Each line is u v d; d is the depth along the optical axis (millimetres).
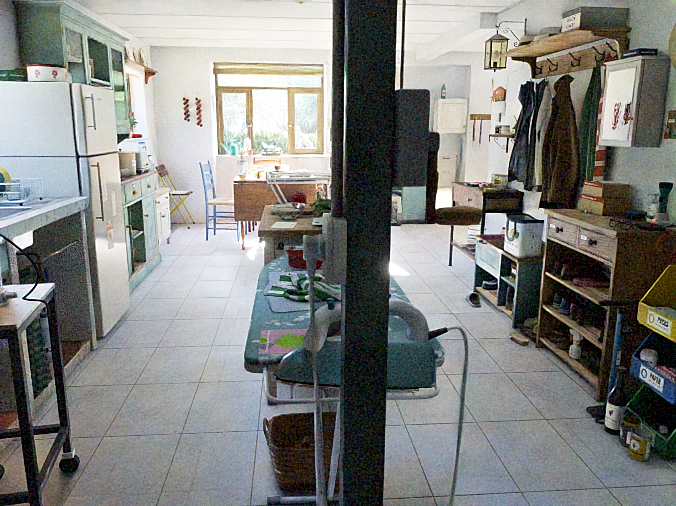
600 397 2718
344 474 809
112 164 3605
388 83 691
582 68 3519
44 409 2624
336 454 1674
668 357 2461
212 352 3299
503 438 2403
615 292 2601
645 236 2539
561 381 2950
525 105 4113
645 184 2958
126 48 6075
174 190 7604
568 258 3284
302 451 1971
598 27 3036
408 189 7632
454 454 2283
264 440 2376
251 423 2512
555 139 3614
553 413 2617
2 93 3052
